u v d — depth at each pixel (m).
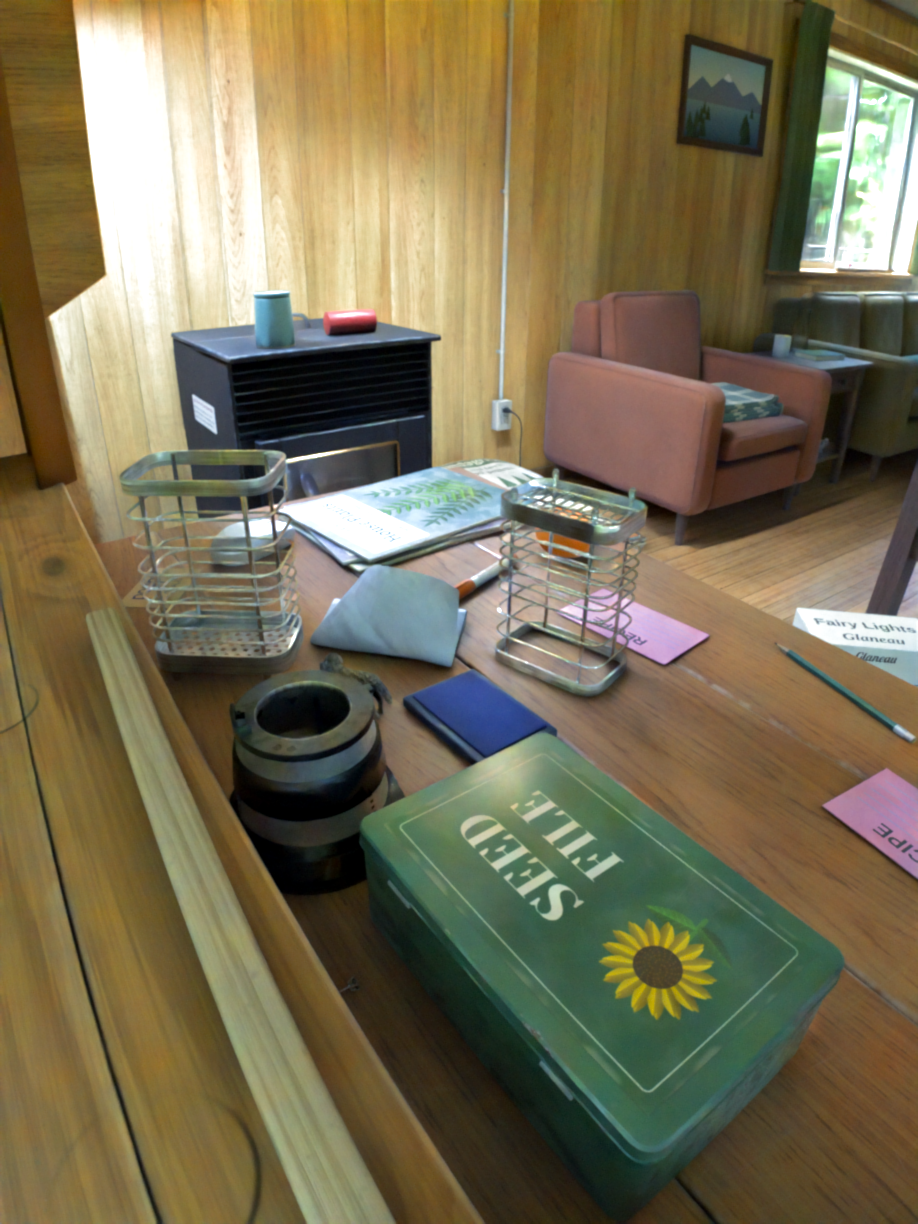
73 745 0.409
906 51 3.600
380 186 2.366
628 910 0.320
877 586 1.094
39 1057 0.247
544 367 3.070
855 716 0.568
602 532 0.527
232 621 0.665
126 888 0.320
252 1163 0.220
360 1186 0.195
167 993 0.275
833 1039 0.333
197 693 0.595
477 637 0.678
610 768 0.518
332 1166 0.200
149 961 0.287
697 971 0.292
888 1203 0.264
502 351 2.891
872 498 3.210
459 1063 0.329
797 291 3.844
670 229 3.155
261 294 1.629
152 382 2.218
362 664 0.637
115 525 2.329
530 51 2.449
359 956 0.382
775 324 3.730
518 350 2.959
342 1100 0.240
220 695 0.593
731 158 3.189
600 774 0.402
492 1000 0.291
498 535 0.890
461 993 0.321
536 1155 0.291
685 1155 0.269
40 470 0.795
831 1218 0.261
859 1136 0.290
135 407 2.219
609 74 2.663
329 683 0.450
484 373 2.911
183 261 2.124
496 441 3.083
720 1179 0.279
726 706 0.583
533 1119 0.297
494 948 0.304
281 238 2.259
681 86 2.867
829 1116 0.299
